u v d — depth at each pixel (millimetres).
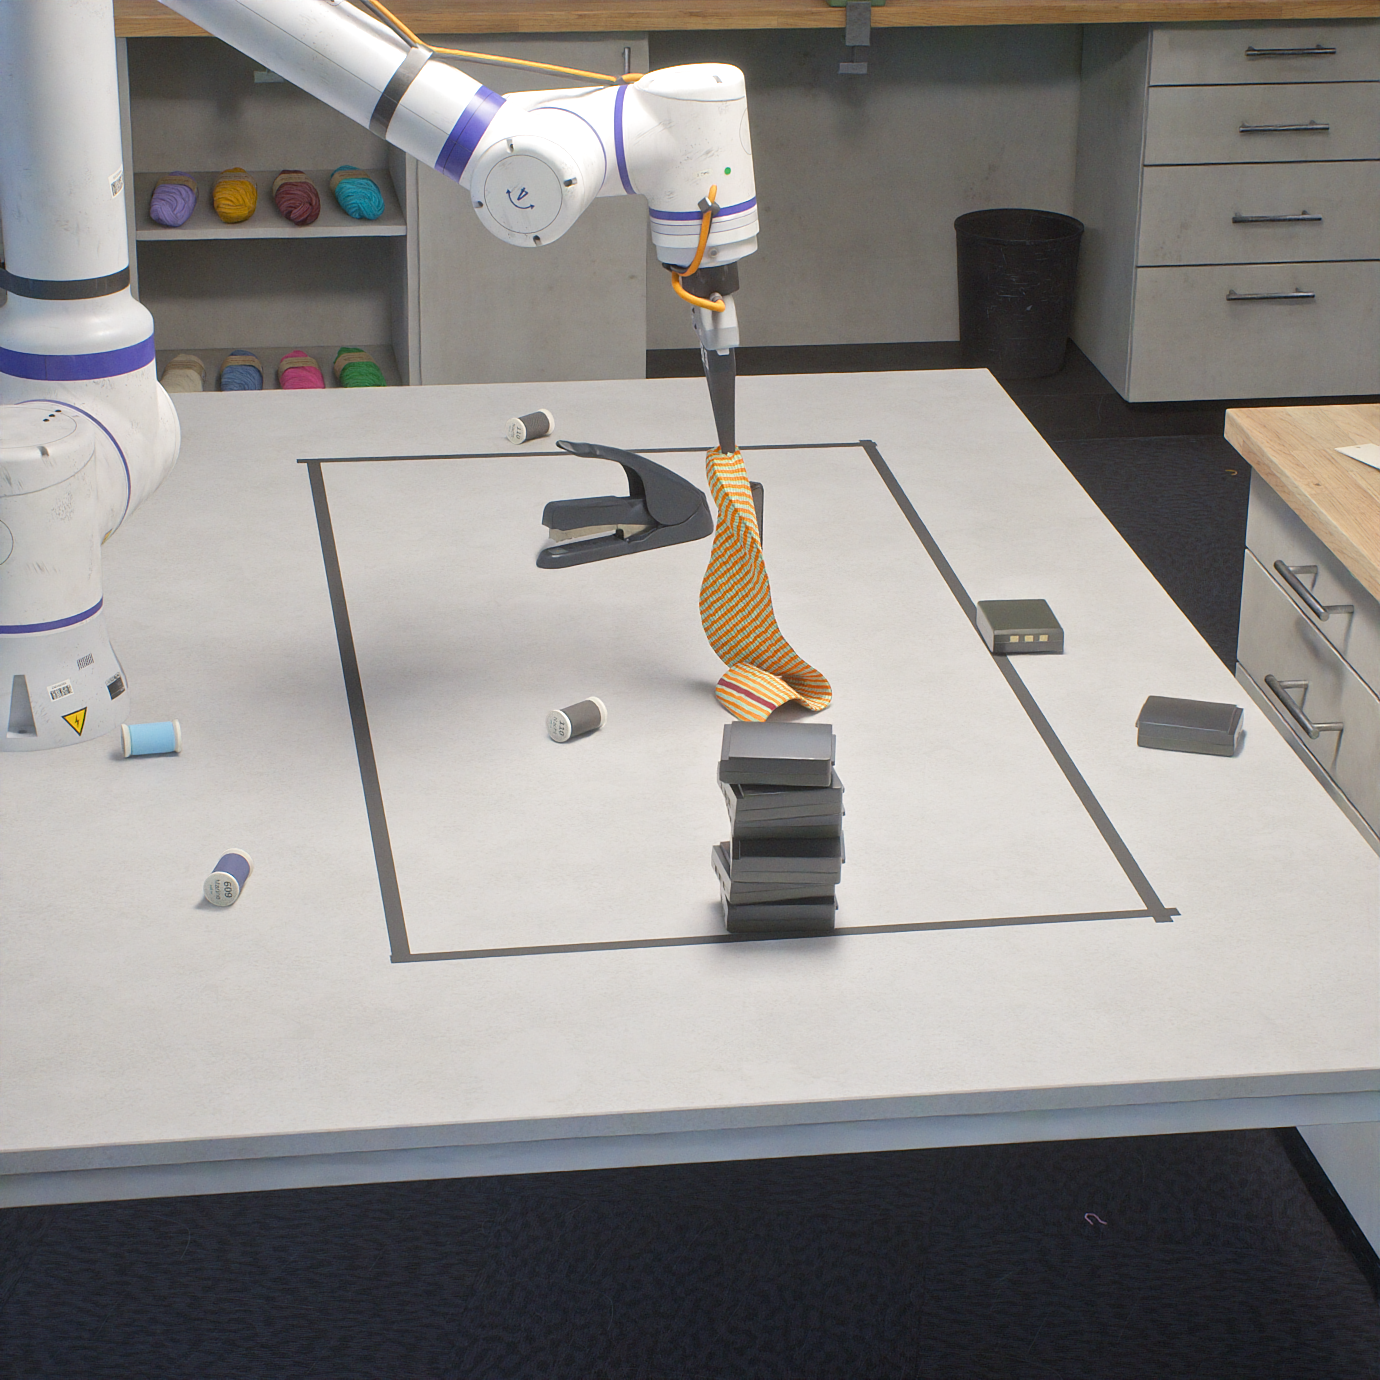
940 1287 4069
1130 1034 2894
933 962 3009
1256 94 6701
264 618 3735
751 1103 2777
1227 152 6734
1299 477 4052
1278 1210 4242
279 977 2965
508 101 3246
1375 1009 2943
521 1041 2866
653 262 7149
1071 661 3656
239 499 4086
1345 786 4005
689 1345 3949
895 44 7059
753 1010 2922
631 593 3821
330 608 3766
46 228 3447
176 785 3329
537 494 4119
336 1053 2843
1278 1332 3995
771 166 7112
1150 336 6845
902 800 3322
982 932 3064
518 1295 4039
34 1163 2701
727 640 3551
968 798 3329
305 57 3213
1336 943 3056
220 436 4299
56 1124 2731
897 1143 2820
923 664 3642
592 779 3357
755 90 7051
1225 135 6721
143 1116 2744
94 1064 2821
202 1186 2741
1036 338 6994
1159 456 6883
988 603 3728
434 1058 2837
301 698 3532
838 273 7213
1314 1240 4180
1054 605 3807
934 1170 4315
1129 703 3553
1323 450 4144
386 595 3804
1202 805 3322
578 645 3677
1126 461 6851
